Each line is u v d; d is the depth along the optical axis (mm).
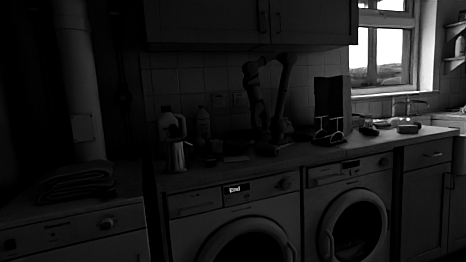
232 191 1014
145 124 1406
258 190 1059
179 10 1111
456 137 1452
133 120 1381
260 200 1072
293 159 1047
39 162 1243
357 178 1267
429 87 2284
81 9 1044
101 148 1133
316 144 1281
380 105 2040
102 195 829
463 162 1459
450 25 2172
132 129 1384
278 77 1670
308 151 1154
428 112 2250
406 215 1365
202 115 1336
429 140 1360
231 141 1270
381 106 2046
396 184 1359
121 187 939
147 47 1244
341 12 1429
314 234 1203
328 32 1411
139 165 1225
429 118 2083
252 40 1242
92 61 1096
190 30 1130
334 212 1181
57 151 1201
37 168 1242
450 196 1494
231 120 1582
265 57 1233
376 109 2029
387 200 1368
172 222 943
